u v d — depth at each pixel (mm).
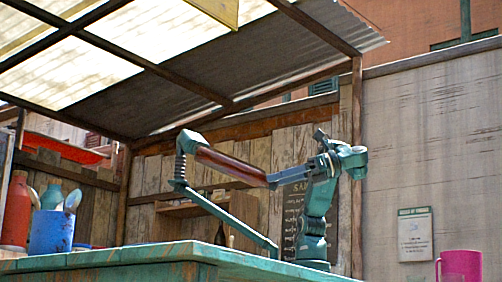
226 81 4851
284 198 4596
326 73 4605
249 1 3957
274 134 4810
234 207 4511
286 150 4708
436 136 4085
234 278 1344
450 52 4135
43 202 2676
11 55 4428
